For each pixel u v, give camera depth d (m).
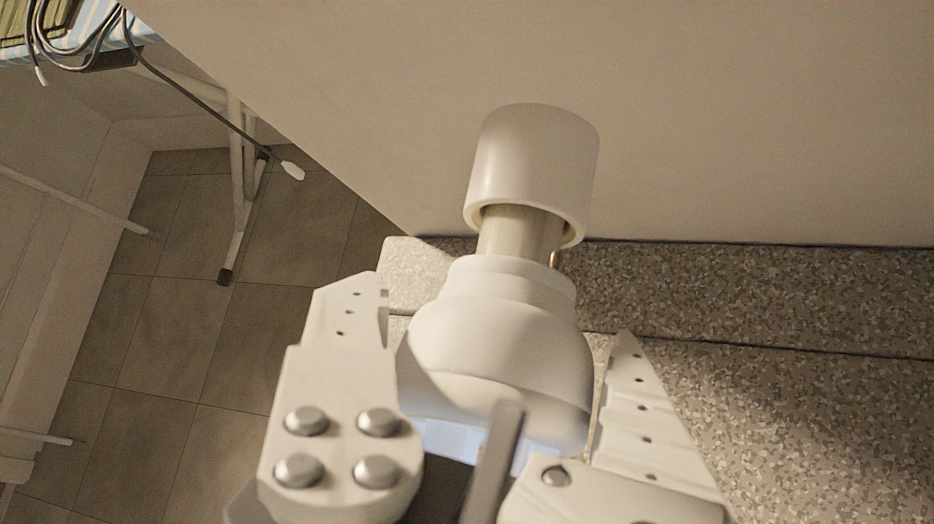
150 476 1.649
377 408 0.102
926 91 0.212
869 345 0.300
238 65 0.281
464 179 0.339
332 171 0.363
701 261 0.345
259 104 0.309
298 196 1.772
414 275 0.415
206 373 1.690
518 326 0.140
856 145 0.246
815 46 0.204
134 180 2.056
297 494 0.088
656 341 0.340
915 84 0.210
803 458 0.296
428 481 0.102
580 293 0.366
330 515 0.087
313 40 0.254
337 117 0.306
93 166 1.961
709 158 0.275
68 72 1.769
